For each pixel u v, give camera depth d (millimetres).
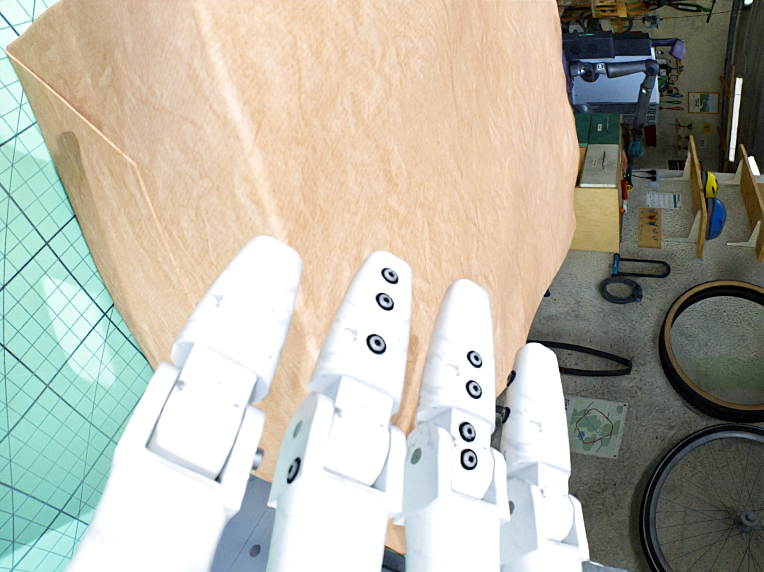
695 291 1700
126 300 195
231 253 121
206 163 107
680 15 4694
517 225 256
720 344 1597
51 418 180
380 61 130
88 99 131
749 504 1138
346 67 123
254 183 101
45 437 177
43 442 175
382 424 62
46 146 171
